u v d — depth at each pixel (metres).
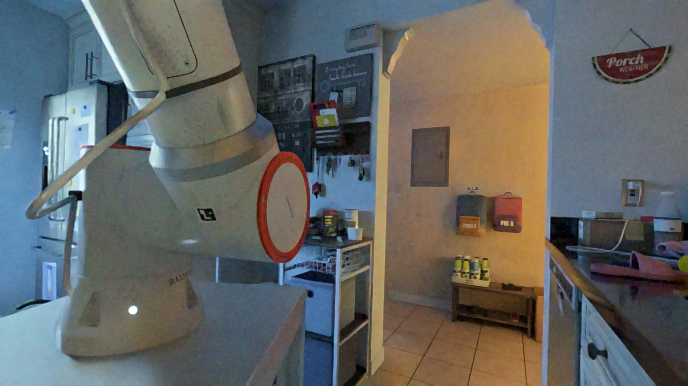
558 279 1.062
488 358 2.107
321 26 2.087
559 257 1.011
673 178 1.253
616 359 0.541
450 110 3.042
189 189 0.260
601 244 1.122
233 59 0.250
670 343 0.360
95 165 0.321
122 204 0.311
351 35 1.913
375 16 1.898
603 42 1.368
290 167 0.323
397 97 3.150
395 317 2.786
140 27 0.202
